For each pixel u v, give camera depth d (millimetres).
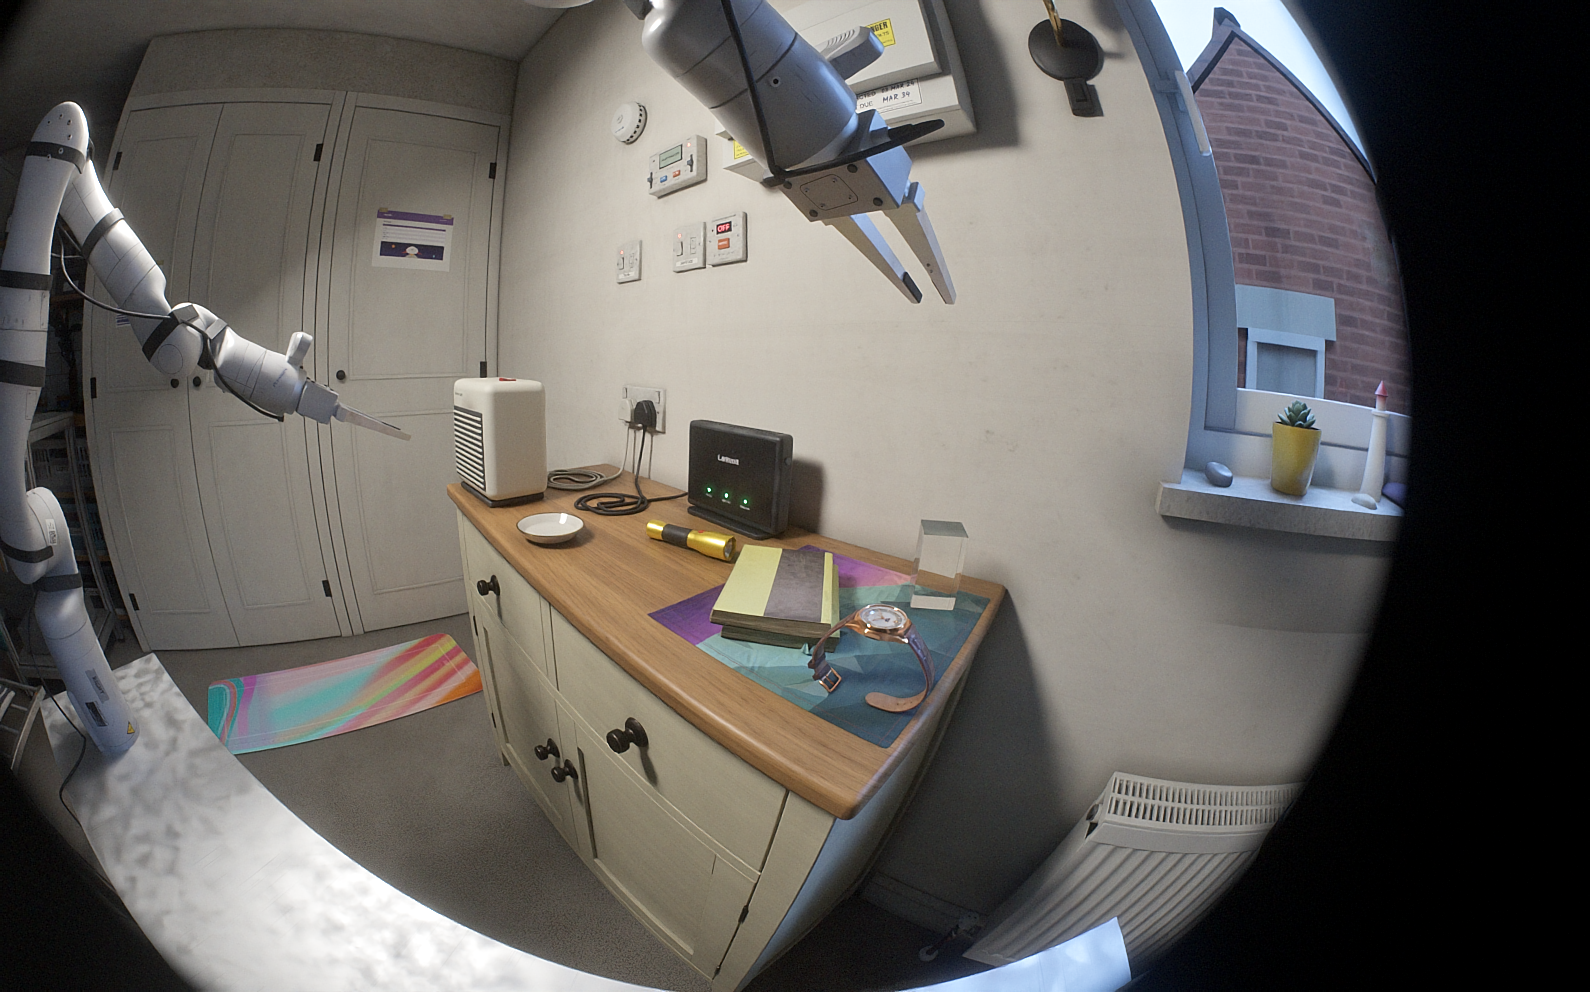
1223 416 277
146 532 870
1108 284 340
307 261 1243
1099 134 309
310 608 1294
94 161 802
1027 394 432
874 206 249
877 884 486
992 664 443
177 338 319
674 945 386
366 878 200
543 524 680
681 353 908
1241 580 180
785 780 238
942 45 377
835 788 212
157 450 919
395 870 516
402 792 759
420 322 1537
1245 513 182
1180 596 251
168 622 887
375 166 1347
